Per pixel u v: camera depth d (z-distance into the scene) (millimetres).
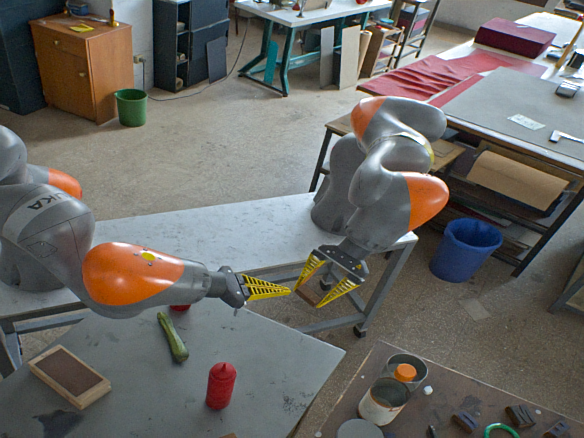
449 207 3145
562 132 2683
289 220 1996
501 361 2545
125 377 1316
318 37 5110
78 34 3256
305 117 4208
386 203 1028
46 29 3304
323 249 1138
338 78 4674
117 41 3455
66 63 3428
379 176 1031
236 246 1849
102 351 1366
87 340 1386
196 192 3281
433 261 2935
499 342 2636
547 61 3490
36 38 3393
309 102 4419
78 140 3566
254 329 1480
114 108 3781
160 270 924
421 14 4995
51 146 3474
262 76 4700
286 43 4142
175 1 3702
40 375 1273
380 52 4996
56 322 2180
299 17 3934
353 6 4316
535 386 2455
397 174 1052
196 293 971
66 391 1218
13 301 1551
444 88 2929
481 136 2599
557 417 1269
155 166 3442
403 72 3008
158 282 918
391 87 2857
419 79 2969
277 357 1417
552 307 2805
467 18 6176
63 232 937
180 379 1330
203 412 1269
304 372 1390
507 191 2537
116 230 1838
